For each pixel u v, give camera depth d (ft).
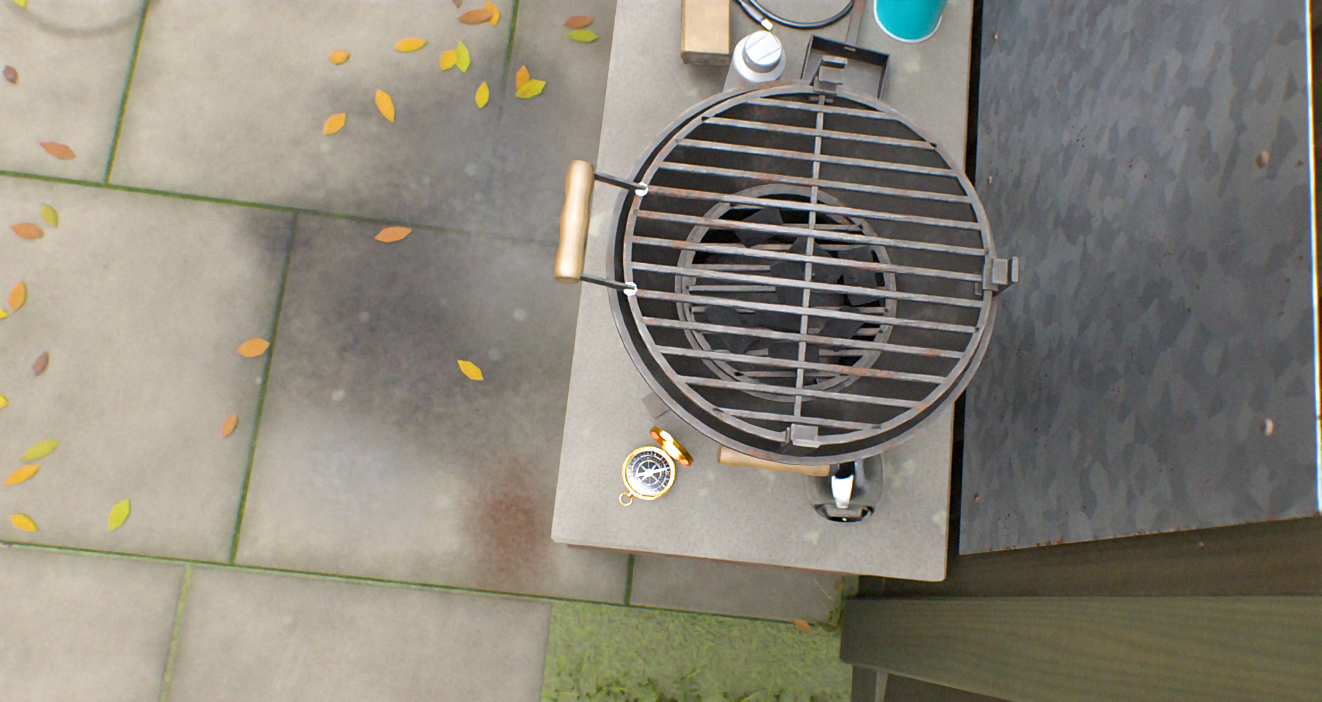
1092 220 3.357
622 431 4.214
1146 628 2.788
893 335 3.581
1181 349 2.763
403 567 5.610
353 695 5.460
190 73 6.026
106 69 5.982
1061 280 3.529
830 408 3.455
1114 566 3.133
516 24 6.293
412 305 5.892
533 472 5.778
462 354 5.863
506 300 5.952
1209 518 2.554
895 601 4.904
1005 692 3.603
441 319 5.893
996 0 4.487
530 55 6.258
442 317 5.896
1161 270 2.908
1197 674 2.544
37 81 5.929
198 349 5.727
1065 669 3.201
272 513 5.597
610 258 3.253
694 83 4.544
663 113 4.502
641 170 3.328
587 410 4.216
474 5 6.284
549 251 6.033
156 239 5.821
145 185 5.873
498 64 6.226
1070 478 3.295
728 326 3.194
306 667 5.464
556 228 6.064
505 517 5.715
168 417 5.641
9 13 5.990
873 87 4.613
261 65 6.078
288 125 6.024
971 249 3.284
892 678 5.181
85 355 5.661
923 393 3.342
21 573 5.414
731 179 3.597
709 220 3.256
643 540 4.137
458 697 5.510
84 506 5.510
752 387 3.159
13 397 5.581
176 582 5.481
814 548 4.200
